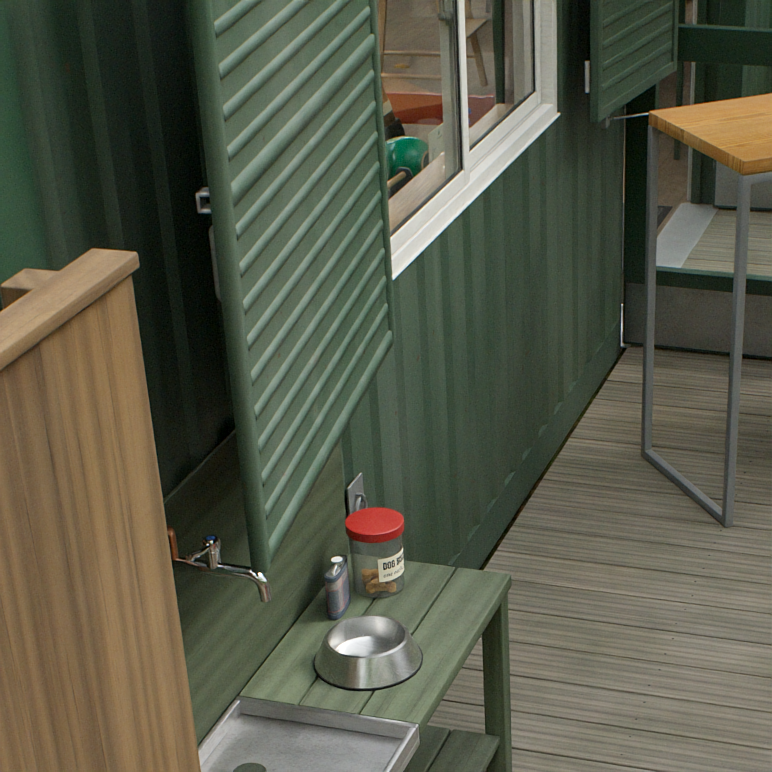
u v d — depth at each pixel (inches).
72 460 86.11
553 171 190.25
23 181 93.14
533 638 171.76
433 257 156.33
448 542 174.03
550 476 200.85
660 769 153.19
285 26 105.59
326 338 119.43
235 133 97.81
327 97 114.87
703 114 181.65
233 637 126.44
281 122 106.20
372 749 124.37
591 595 178.30
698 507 193.56
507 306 181.00
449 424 168.62
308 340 114.83
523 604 177.21
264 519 107.48
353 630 133.16
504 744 148.90
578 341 209.03
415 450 159.27
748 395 217.89
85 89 98.63
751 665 166.59
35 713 86.04
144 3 102.53
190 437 117.09
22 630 83.74
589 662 167.87
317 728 126.75
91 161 100.37
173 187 109.05
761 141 173.17
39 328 80.28
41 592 84.55
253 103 100.59
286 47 106.01
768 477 199.12
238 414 103.06
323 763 123.13
